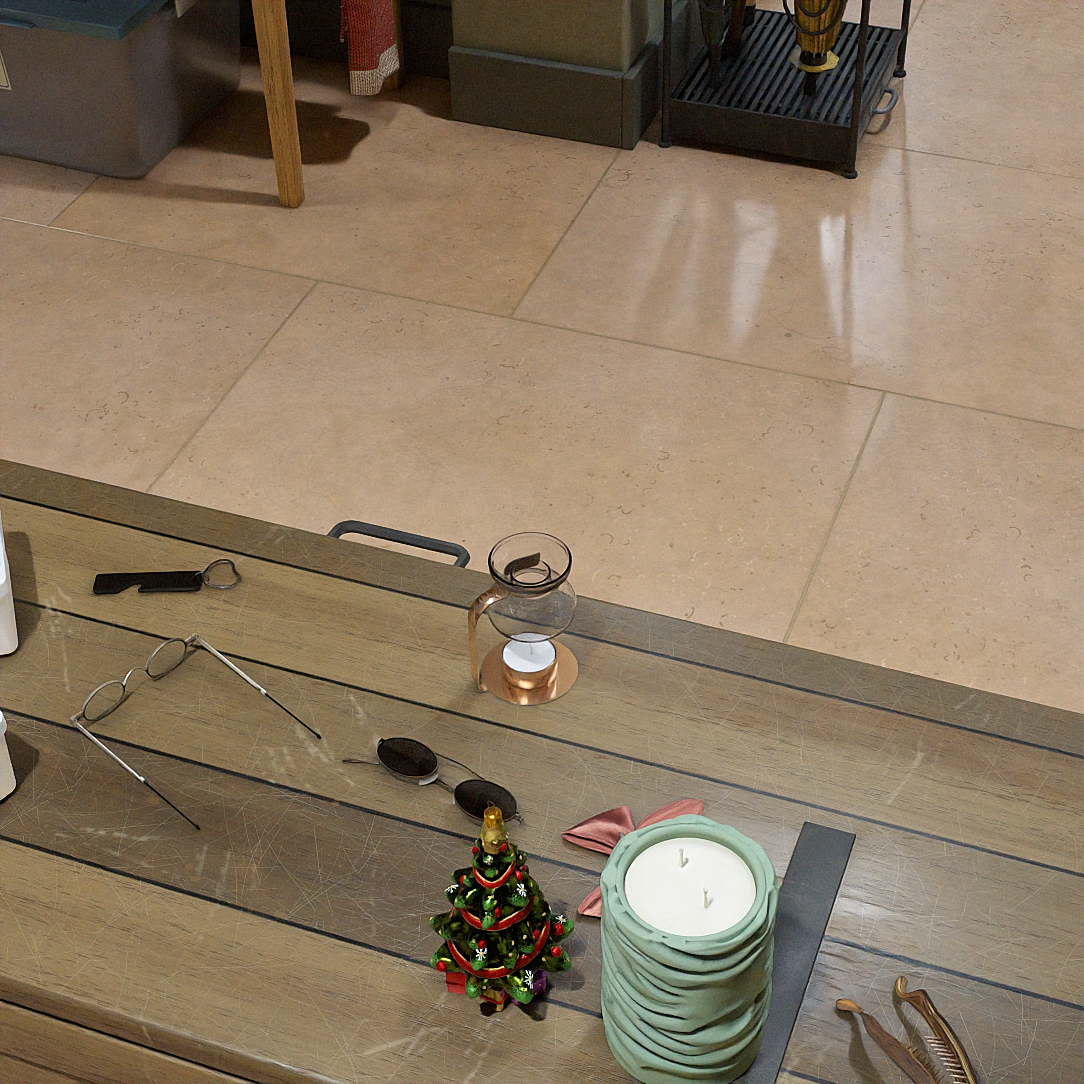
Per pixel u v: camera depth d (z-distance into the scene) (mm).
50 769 1381
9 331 2658
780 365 2561
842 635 2179
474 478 2400
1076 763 1364
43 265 2779
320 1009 1224
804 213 2838
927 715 1401
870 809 1337
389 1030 1211
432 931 1267
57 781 1372
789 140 2914
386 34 2884
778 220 2826
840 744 1382
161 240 2822
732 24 3001
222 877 1304
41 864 1316
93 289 2730
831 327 2623
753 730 1394
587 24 2892
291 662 1456
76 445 2467
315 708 1420
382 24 2866
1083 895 1278
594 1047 1199
